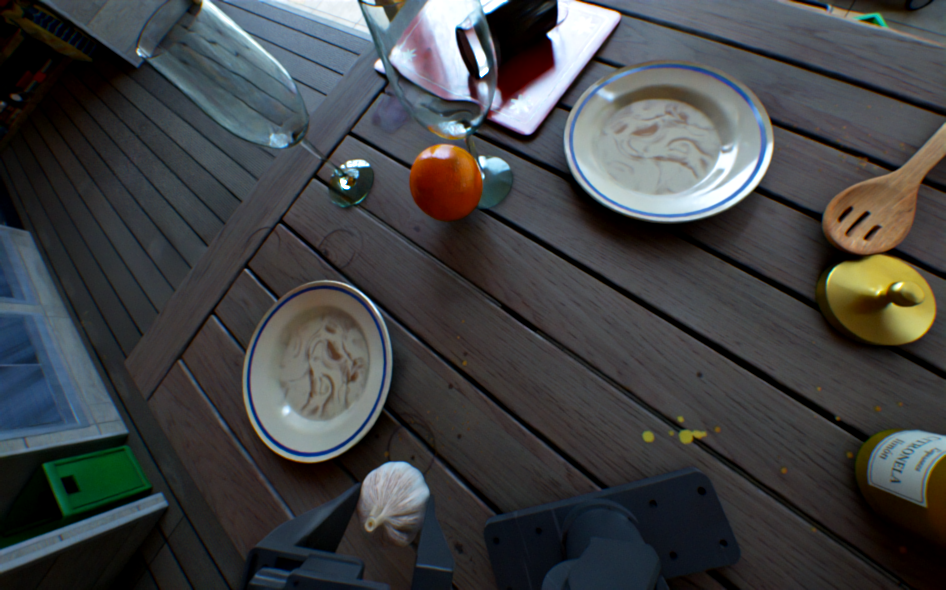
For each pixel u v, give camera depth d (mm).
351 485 285
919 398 204
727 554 201
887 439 190
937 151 223
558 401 261
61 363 1366
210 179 1587
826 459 209
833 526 199
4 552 796
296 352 326
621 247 279
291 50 1689
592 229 289
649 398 245
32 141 2277
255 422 301
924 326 204
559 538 227
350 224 355
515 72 345
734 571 206
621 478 236
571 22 344
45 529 1123
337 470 291
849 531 196
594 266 281
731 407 230
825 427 213
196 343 371
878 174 242
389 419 291
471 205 274
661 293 262
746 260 252
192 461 331
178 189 1636
